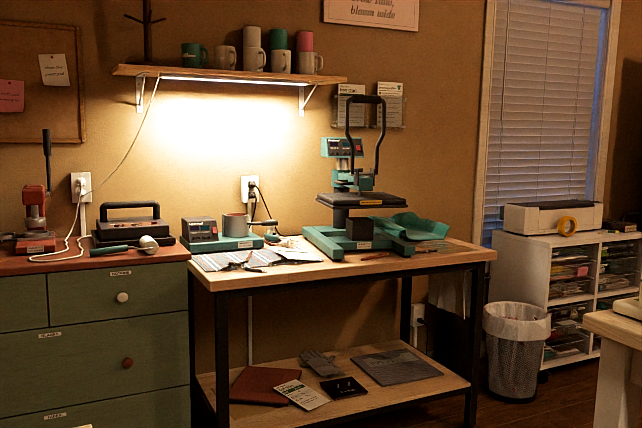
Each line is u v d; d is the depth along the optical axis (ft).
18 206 6.856
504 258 9.859
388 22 8.609
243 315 8.353
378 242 7.290
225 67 7.065
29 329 5.737
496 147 10.175
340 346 9.174
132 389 6.249
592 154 11.202
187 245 7.103
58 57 6.781
